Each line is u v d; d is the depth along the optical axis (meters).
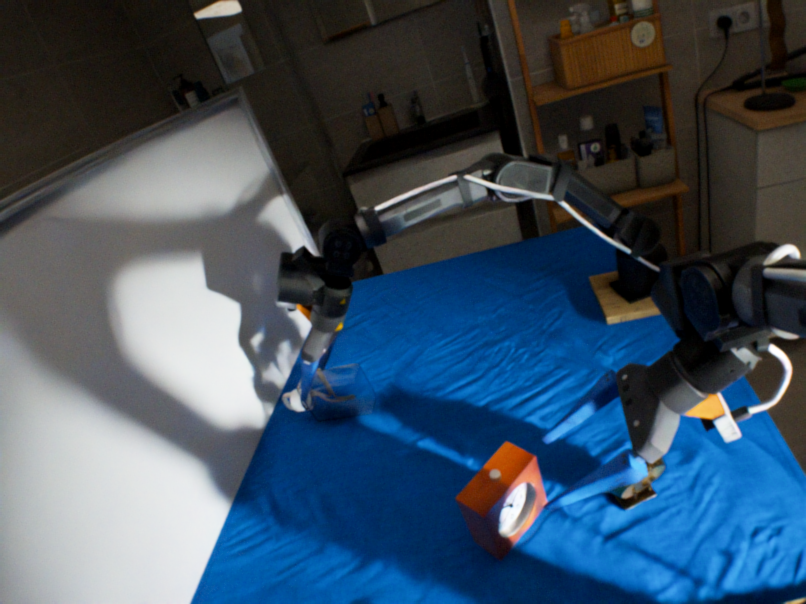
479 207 1.857
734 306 0.327
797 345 1.522
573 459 0.653
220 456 0.797
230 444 0.829
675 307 0.424
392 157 1.738
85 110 1.627
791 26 1.264
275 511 0.752
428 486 0.698
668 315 0.447
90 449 0.564
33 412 0.502
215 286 0.882
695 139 1.506
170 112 2.123
